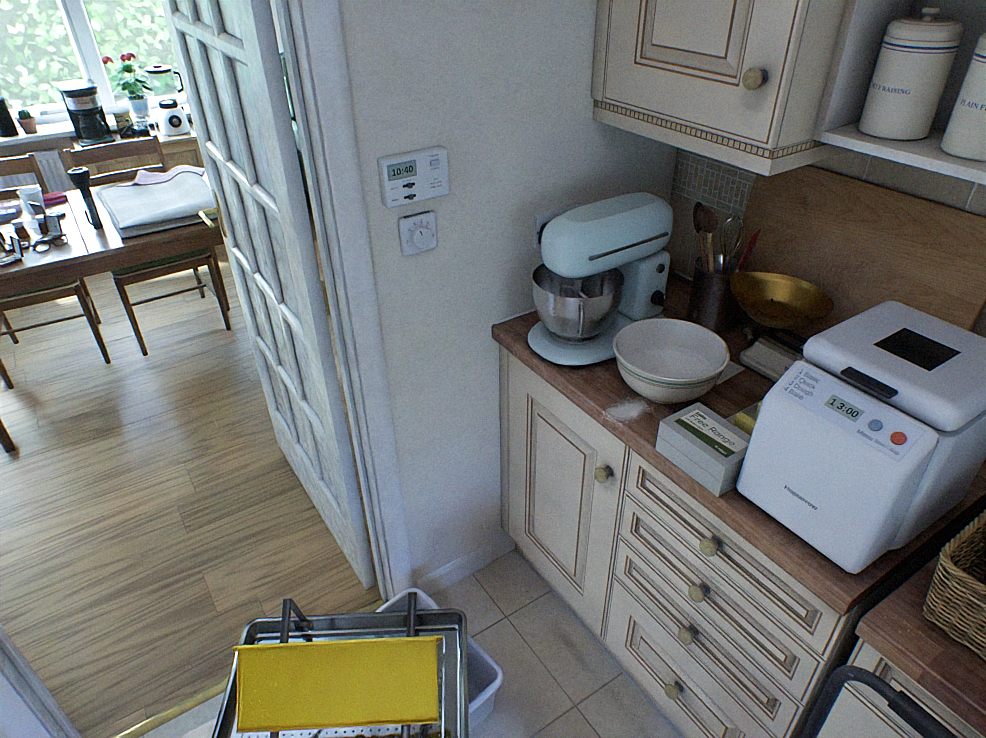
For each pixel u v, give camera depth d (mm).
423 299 1548
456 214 1486
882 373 996
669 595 1462
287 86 4196
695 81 1278
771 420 1081
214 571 2203
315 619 1803
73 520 2396
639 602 1582
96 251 2490
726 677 1384
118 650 1973
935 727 810
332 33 1147
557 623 2025
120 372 3160
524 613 2055
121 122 3926
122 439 2760
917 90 1119
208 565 2223
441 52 1289
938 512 1110
